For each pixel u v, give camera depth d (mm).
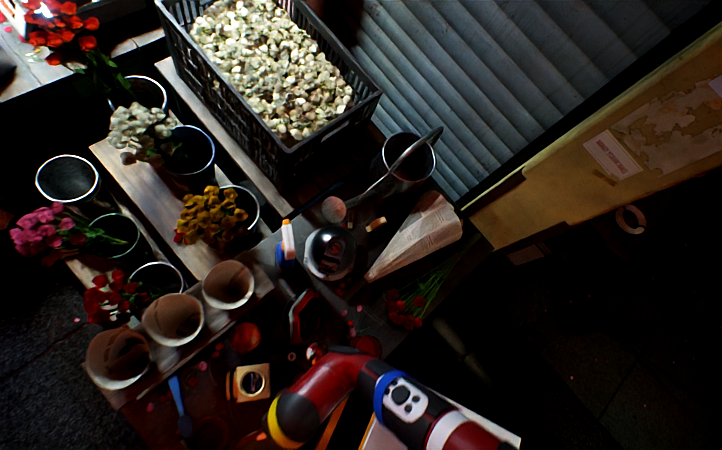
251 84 1098
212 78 1080
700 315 2501
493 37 1151
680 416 2245
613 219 1509
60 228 1154
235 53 1106
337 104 1159
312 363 1101
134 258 1401
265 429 792
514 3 1046
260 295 1008
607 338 2282
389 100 1677
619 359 2259
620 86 953
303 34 1202
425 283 1189
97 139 1564
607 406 2152
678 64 731
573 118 1085
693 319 1608
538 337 2173
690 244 2663
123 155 979
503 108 1263
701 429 2254
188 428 994
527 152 1264
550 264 2339
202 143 1277
